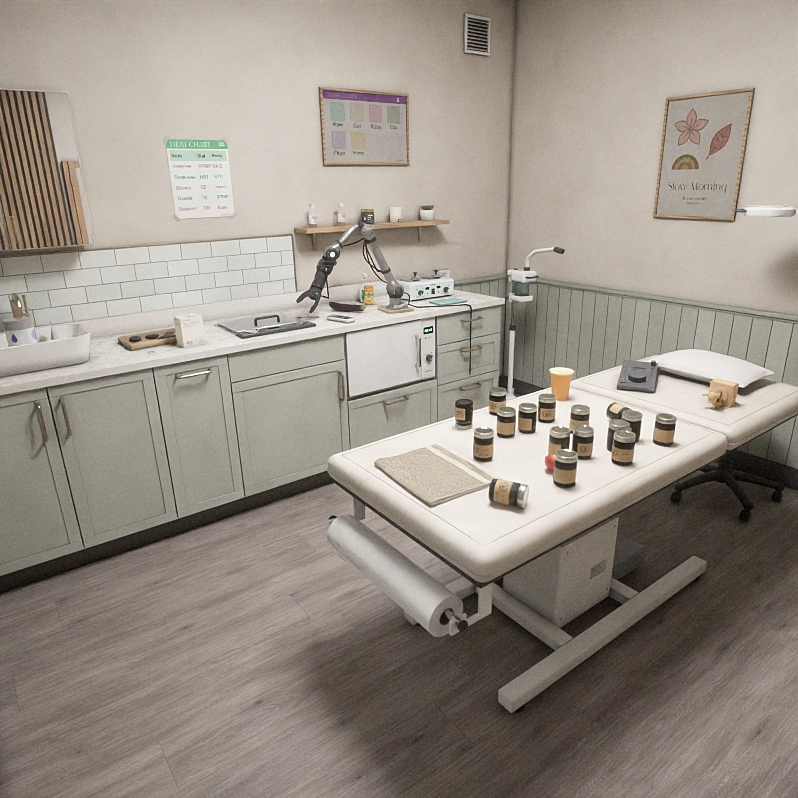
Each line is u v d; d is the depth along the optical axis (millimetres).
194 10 2682
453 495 1580
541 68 3697
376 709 1805
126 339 2714
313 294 3009
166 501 2614
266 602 2287
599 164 3523
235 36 2816
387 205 3570
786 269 2838
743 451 3192
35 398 2200
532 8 3652
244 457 2788
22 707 1828
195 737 1721
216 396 2630
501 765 1619
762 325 2974
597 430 1987
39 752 1677
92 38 2482
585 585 2092
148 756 1663
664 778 1568
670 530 2698
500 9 3682
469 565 1364
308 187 3240
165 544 2676
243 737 1719
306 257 3343
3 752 1677
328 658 2007
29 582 2425
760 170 2833
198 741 1708
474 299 3524
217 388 2623
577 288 3833
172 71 2696
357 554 1689
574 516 1510
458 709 1799
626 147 3361
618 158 3416
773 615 2150
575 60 3496
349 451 1883
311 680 1918
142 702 1843
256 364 2705
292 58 3003
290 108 3066
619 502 1617
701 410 2140
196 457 2649
